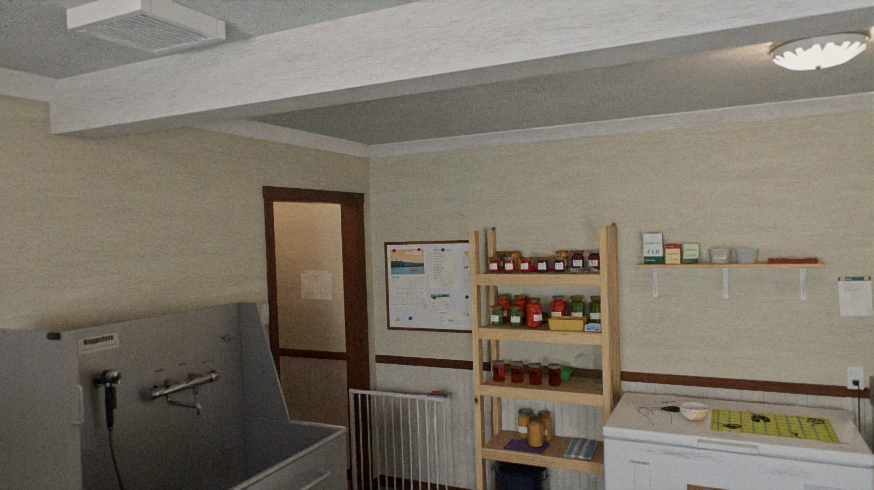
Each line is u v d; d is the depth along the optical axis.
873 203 3.087
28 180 2.247
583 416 3.767
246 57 1.895
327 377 4.591
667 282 3.525
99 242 2.494
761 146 3.292
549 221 3.811
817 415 3.018
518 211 3.895
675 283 3.507
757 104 3.241
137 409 2.551
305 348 4.669
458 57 1.589
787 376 3.282
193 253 2.928
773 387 3.302
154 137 2.742
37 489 1.841
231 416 3.026
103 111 2.189
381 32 1.685
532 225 3.859
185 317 2.783
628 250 3.612
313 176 3.781
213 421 2.921
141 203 2.675
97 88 2.198
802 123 3.206
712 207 3.408
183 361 2.769
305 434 2.939
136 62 2.108
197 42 1.752
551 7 1.479
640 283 3.590
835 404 3.192
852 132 3.114
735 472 2.717
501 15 1.534
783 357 3.287
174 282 2.826
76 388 1.803
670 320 3.527
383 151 4.282
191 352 2.811
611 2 1.419
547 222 3.816
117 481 2.463
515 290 3.924
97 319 2.481
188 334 2.797
